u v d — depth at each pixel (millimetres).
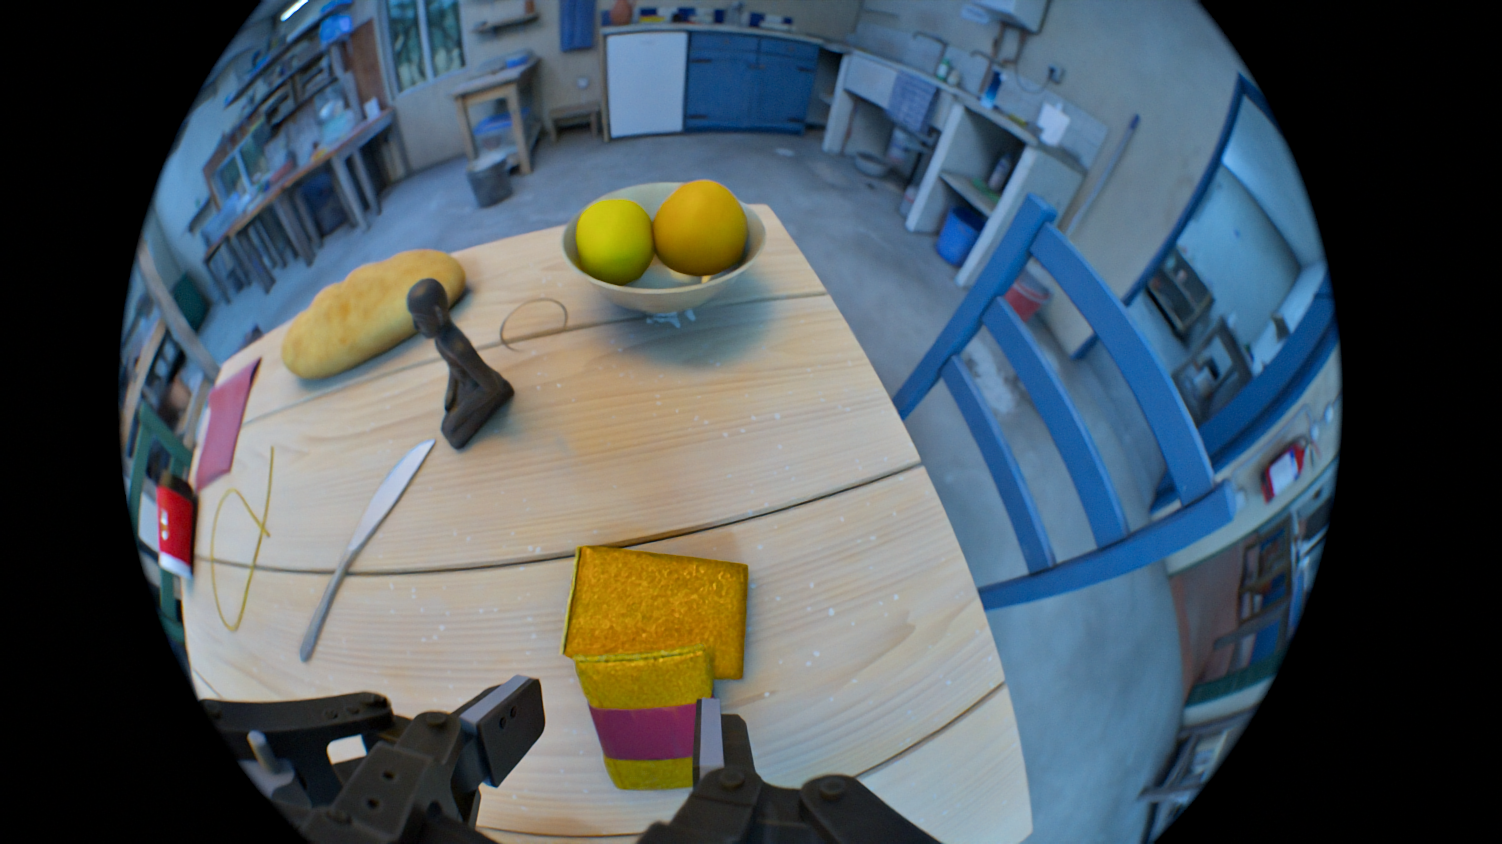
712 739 63
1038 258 305
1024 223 304
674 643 146
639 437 230
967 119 1280
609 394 245
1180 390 1424
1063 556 915
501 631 155
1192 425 146
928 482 231
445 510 186
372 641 126
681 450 229
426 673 128
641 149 2206
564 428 228
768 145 2427
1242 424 510
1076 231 1267
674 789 114
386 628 134
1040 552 333
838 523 212
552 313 281
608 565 163
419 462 196
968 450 1128
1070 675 662
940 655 167
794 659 166
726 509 211
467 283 296
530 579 174
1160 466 1179
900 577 194
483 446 213
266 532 126
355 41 813
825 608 183
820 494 222
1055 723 569
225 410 157
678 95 2117
